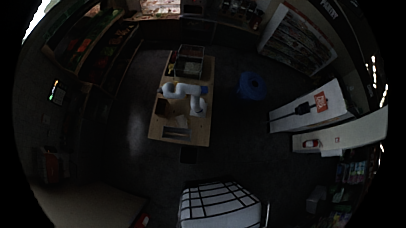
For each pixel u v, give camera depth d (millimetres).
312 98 1116
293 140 2094
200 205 894
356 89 1504
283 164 2011
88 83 1269
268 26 2209
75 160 879
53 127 687
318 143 1259
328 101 810
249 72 1789
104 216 549
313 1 840
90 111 1474
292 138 2143
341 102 585
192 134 1258
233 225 664
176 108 1337
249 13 1870
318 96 909
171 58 1519
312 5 976
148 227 1238
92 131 1377
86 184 952
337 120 918
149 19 2009
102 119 1810
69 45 771
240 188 1199
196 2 1677
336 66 2218
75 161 873
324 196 1028
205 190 1292
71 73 934
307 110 1069
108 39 1649
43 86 438
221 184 1493
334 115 692
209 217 672
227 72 2633
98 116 1812
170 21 2136
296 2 1207
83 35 1025
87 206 509
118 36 1753
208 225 659
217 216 729
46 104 538
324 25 1233
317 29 1497
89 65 1476
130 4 1861
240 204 838
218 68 2641
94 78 1414
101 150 1596
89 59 1427
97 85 1378
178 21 2142
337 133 895
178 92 784
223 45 2936
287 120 1651
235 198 943
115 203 944
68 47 766
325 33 1438
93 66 1439
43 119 464
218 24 2214
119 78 2056
